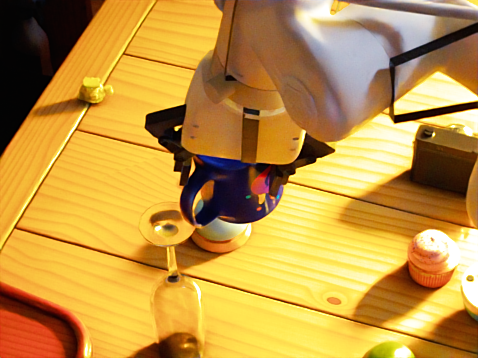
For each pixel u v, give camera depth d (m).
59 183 1.577
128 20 1.786
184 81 1.698
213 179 1.115
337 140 0.845
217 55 0.936
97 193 1.564
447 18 0.856
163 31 1.768
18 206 1.552
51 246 1.508
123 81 1.700
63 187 1.572
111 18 1.790
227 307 1.443
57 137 1.631
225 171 1.102
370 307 1.440
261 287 1.462
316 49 0.823
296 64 0.829
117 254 1.499
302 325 1.425
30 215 1.542
